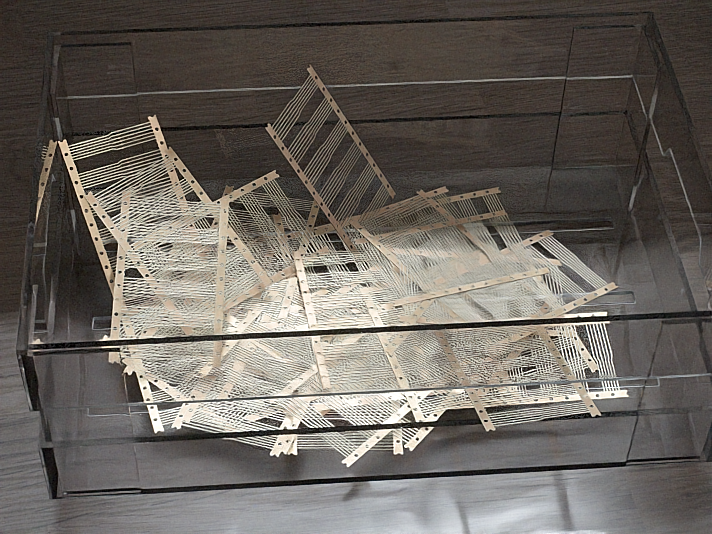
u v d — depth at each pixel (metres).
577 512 0.681
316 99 0.881
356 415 0.696
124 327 0.736
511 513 0.680
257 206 0.770
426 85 0.892
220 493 0.685
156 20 0.930
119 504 0.679
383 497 0.685
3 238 0.795
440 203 0.808
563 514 0.680
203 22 0.930
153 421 0.698
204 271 0.748
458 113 0.874
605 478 0.695
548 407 0.667
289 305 0.746
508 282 0.757
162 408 0.718
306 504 0.681
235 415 0.699
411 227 0.791
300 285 0.748
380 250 0.764
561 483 0.692
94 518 0.674
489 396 0.710
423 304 0.737
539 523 0.677
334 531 0.671
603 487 0.691
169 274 0.763
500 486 0.690
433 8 0.945
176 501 0.681
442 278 0.753
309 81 0.762
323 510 0.679
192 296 0.750
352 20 0.935
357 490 0.687
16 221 0.805
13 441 0.703
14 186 0.823
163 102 0.876
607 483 0.693
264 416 0.698
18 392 0.723
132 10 0.937
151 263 0.733
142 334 0.735
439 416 0.699
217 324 0.724
